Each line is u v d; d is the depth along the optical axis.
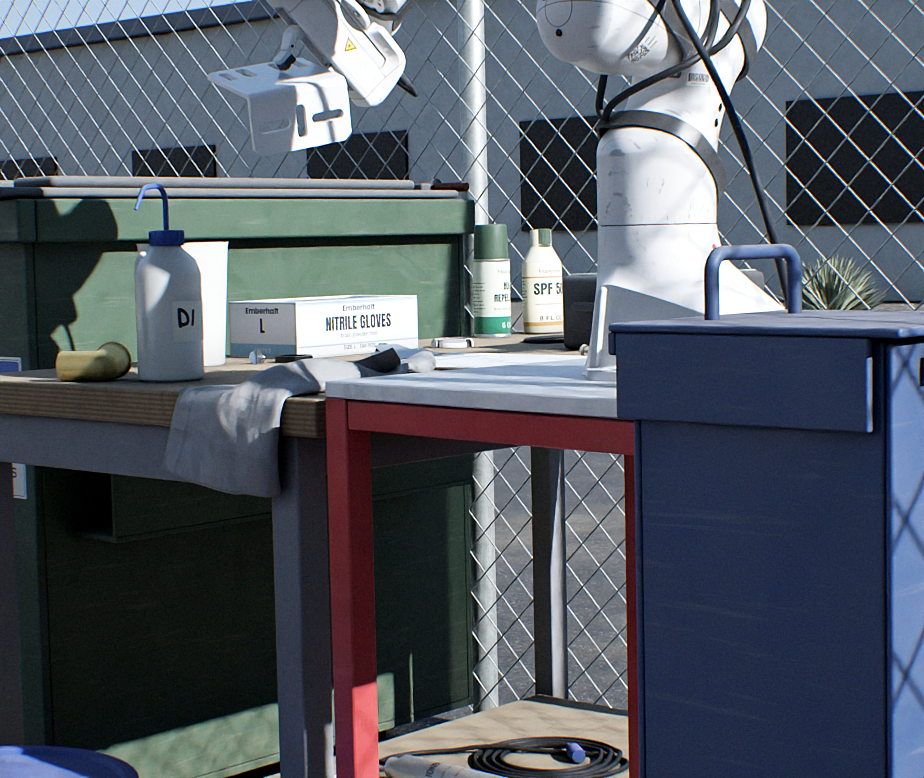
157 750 2.783
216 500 2.719
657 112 1.702
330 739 1.889
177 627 2.802
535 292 2.910
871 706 0.892
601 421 1.512
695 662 0.959
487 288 2.835
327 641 1.880
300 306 2.422
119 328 2.701
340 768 1.786
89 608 2.681
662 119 1.696
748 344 0.913
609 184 1.713
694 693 0.961
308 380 1.861
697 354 0.934
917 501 0.893
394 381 1.735
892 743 0.886
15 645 2.245
